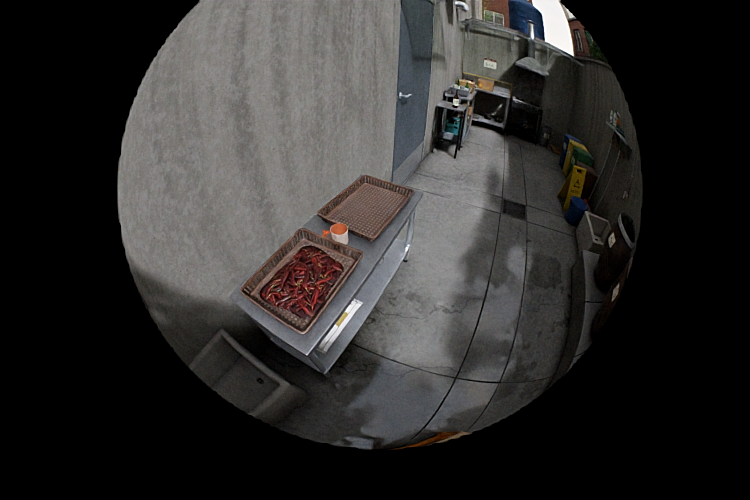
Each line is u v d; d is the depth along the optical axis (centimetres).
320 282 92.7
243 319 94.7
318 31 91.6
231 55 59.1
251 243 95.4
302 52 89.3
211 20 41.4
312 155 120.5
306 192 124.4
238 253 88.8
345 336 114.5
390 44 155.6
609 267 95.1
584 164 250.1
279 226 111.0
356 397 93.1
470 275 172.7
